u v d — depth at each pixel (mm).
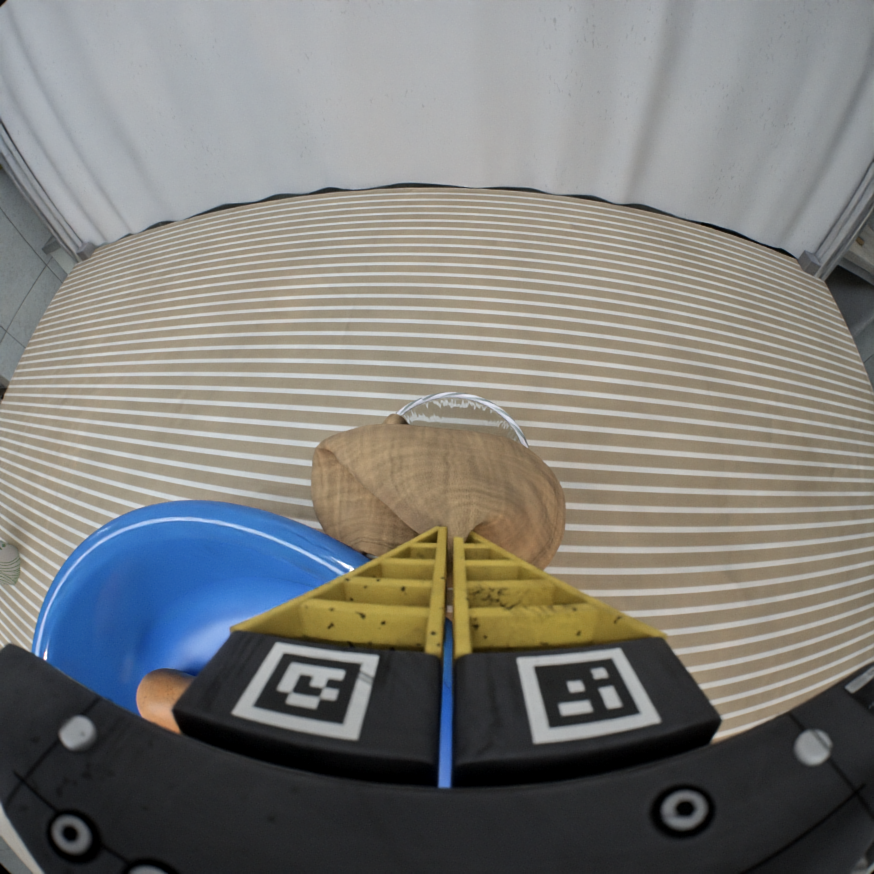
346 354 344
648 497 277
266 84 301
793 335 337
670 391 313
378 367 336
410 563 97
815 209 313
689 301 356
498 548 107
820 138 211
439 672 54
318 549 160
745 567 245
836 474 265
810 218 331
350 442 177
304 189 462
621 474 286
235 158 400
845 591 216
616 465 289
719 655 220
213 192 463
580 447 297
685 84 249
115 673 191
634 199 426
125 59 201
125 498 298
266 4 200
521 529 136
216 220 469
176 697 181
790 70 157
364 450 170
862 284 579
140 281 431
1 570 229
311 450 308
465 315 355
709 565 250
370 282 380
